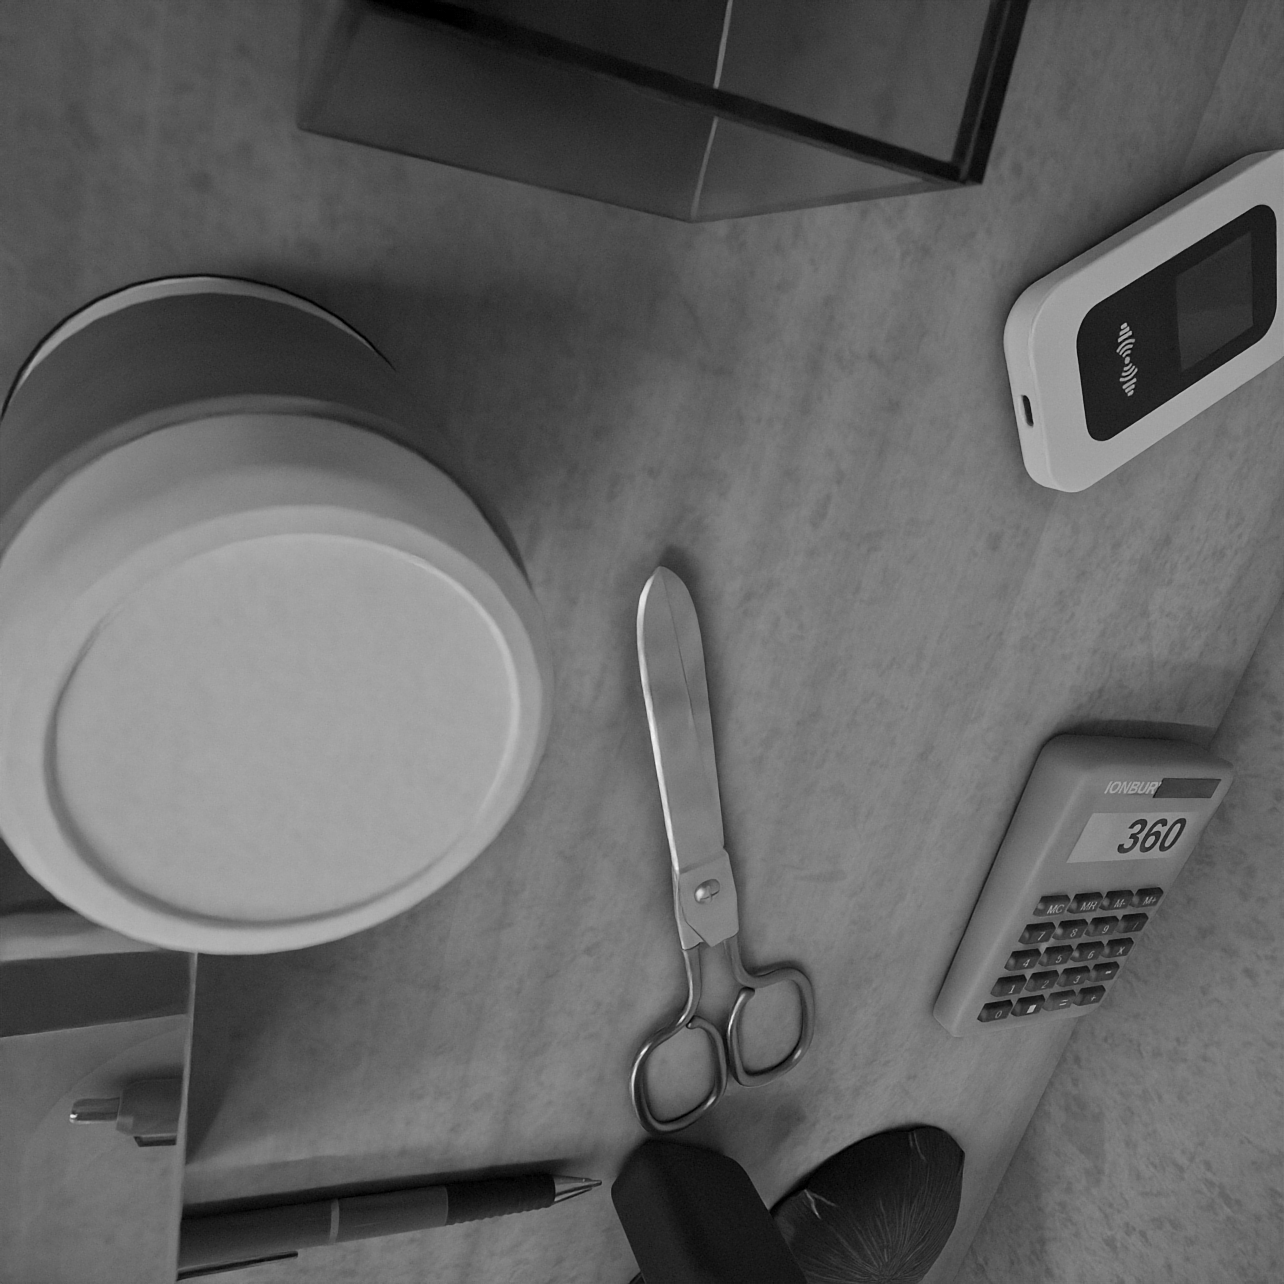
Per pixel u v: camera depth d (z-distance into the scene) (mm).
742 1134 292
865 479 213
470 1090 234
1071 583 258
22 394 101
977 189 196
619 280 170
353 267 151
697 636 198
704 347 183
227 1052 198
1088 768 265
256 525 58
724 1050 267
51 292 135
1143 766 273
